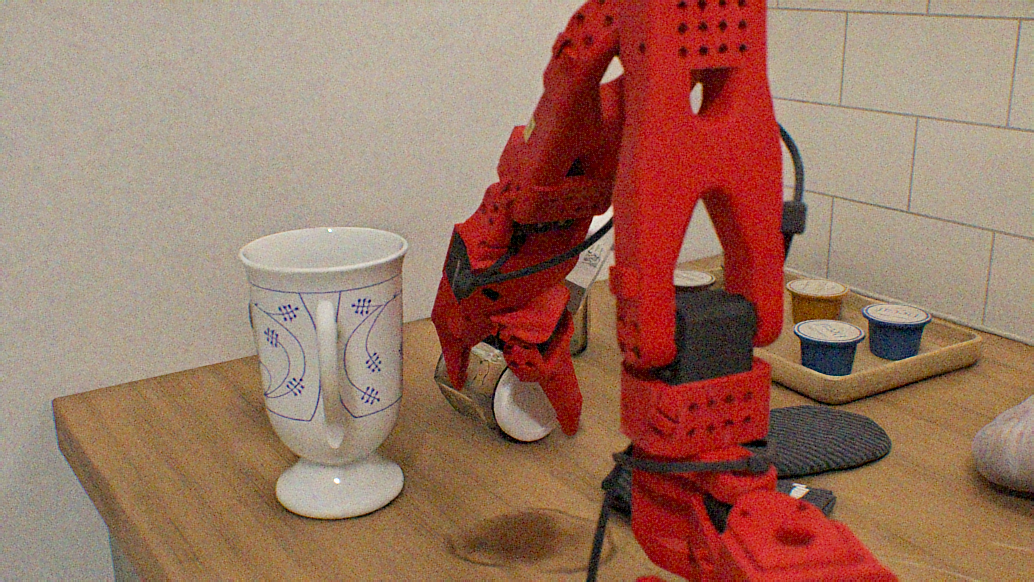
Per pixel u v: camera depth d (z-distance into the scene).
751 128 0.389
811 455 0.596
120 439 0.650
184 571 0.509
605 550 0.521
